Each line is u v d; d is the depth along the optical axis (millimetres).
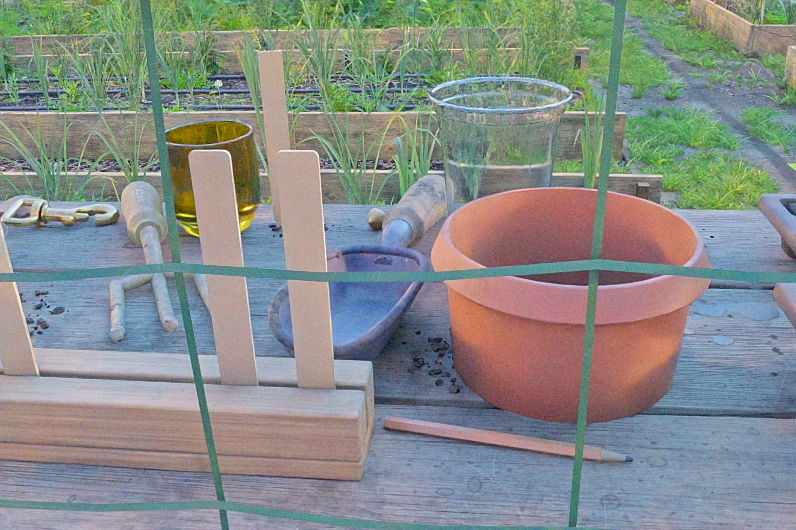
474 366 449
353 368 415
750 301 550
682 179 2866
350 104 3567
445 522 368
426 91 3834
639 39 5646
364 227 689
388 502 381
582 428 200
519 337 414
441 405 459
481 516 370
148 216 622
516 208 517
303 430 384
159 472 405
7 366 418
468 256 503
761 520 361
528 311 395
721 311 538
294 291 380
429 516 371
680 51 5203
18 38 5367
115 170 3243
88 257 649
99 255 652
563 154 3196
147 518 375
